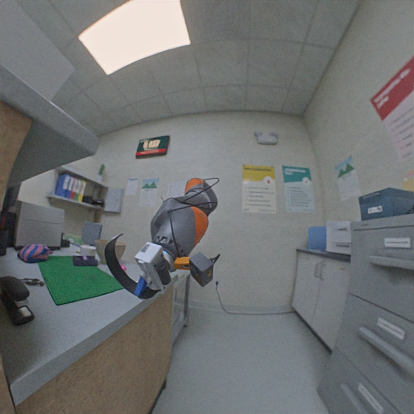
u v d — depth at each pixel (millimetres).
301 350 550
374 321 186
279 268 1282
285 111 1593
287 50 751
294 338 697
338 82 686
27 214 356
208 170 1695
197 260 267
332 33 428
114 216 1878
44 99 76
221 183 1625
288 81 1108
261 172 1543
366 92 454
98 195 2055
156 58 1033
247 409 250
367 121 532
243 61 1017
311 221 1293
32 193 964
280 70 1004
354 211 793
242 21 594
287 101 1407
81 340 118
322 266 762
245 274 1355
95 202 1842
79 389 80
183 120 1971
